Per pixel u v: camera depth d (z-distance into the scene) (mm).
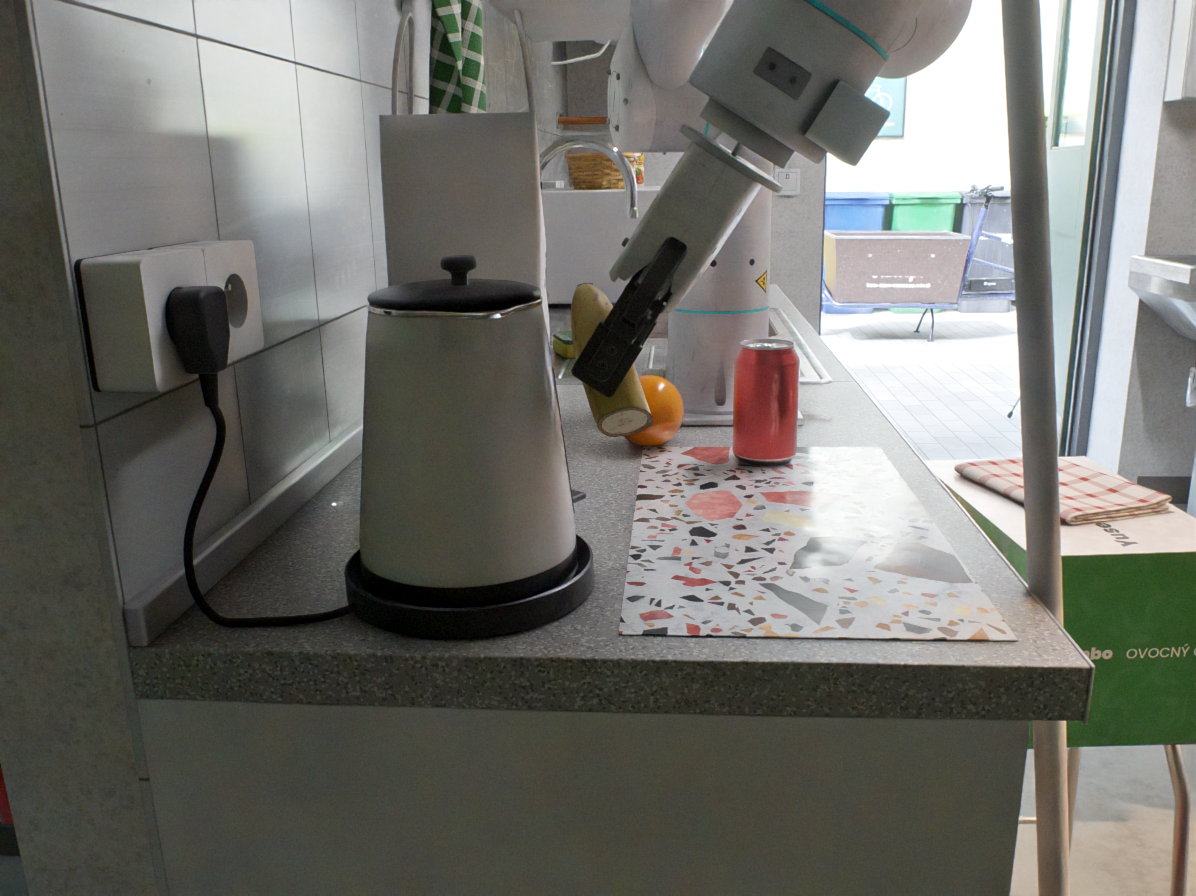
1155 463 3370
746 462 1014
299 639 654
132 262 586
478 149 778
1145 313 3240
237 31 805
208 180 758
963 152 8052
